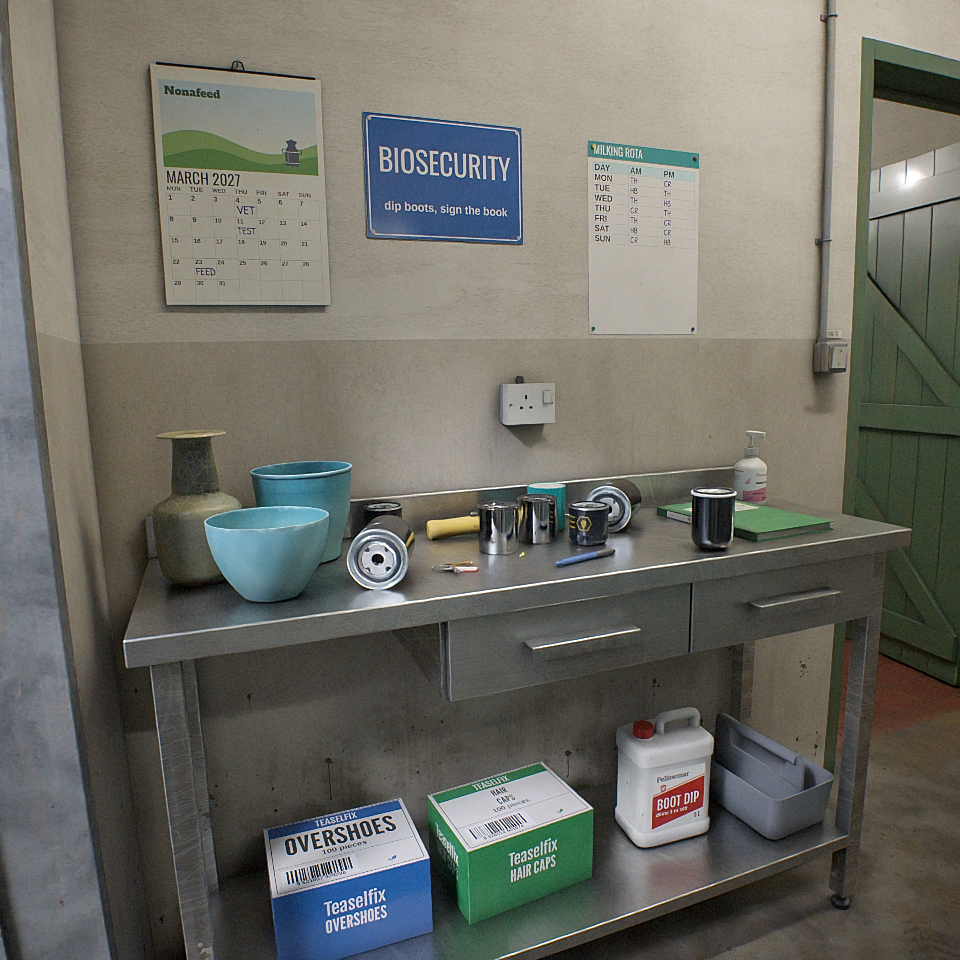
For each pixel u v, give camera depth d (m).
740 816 1.572
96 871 0.971
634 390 1.640
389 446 1.449
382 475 1.452
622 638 1.154
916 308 2.652
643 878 1.402
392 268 1.400
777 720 1.962
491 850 1.289
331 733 1.491
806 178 1.737
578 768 1.736
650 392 1.657
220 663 1.387
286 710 1.448
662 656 1.232
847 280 1.830
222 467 1.337
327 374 1.384
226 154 1.255
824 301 1.781
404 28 1.341
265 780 1.453
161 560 1.105
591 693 1.717
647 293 1.615
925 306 2.613
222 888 1.397
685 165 1.606
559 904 1.339
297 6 1.268
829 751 2.061
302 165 1.305
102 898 0.982
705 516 1.242
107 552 1.284
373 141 1.349
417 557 1.266
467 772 1.624
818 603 1.306
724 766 1.731
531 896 1.347
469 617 1.059
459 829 1.331
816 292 1.797
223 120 1.245
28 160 0.910
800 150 1.718
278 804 1.470
